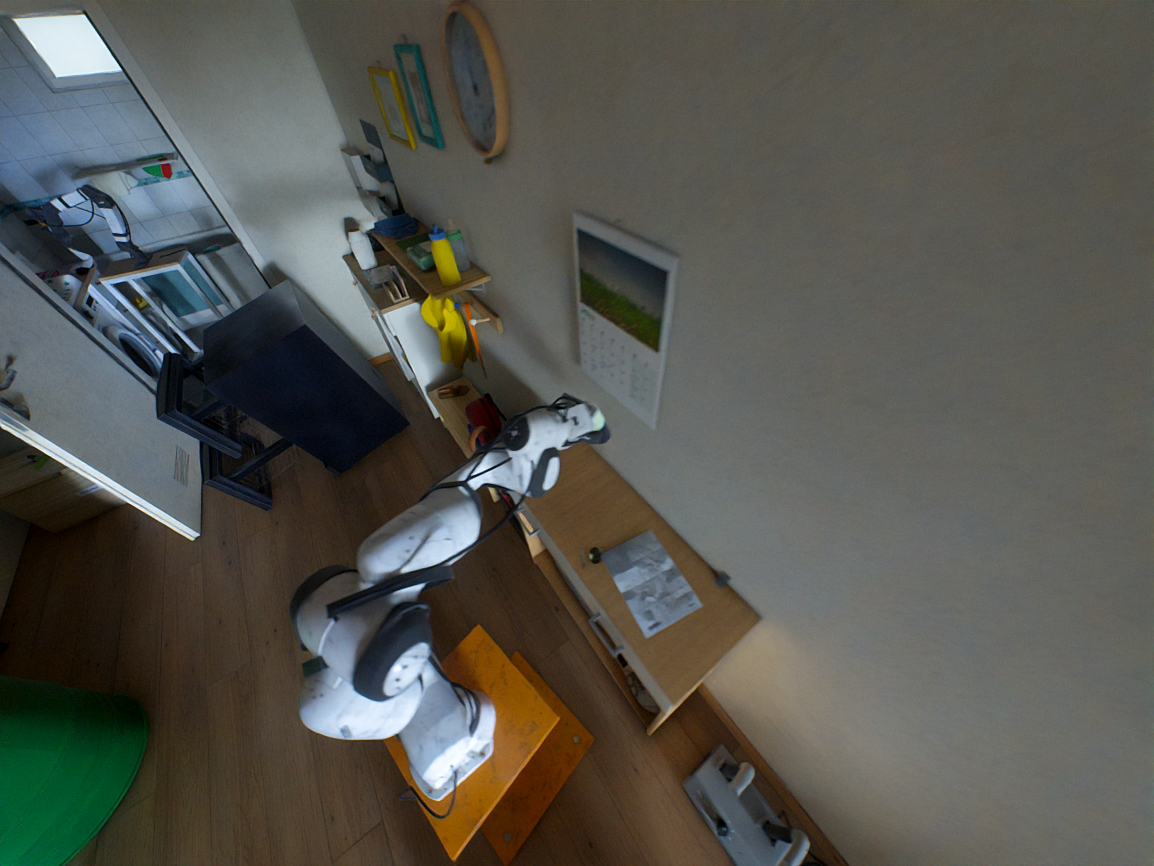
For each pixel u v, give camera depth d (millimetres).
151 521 2284
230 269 3667
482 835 1332
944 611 547
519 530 2056
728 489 826
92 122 3201
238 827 1382
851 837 1102
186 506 2201
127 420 2094
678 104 525
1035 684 491
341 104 2014
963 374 406
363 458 2515
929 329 412
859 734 845
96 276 2666
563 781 1403
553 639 1731
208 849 1349
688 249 622
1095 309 316
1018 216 326
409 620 511
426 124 1215
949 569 514
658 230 655
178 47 1789
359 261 2408
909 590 578
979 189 337
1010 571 455
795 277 503
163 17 1723
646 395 901
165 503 2055
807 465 626
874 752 831
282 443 2145
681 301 687
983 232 347
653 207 641
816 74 392
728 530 897
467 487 664
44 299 1987
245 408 1899
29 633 1887
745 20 420
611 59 578
